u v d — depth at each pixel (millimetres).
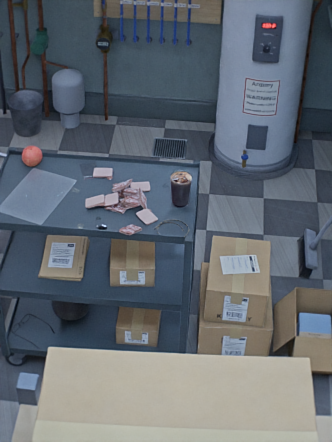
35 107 4879
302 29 4227
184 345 3394
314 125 5119
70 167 3360
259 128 4543
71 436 1179
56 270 3391
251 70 4328
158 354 1305
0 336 3468
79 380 1260
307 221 4488
